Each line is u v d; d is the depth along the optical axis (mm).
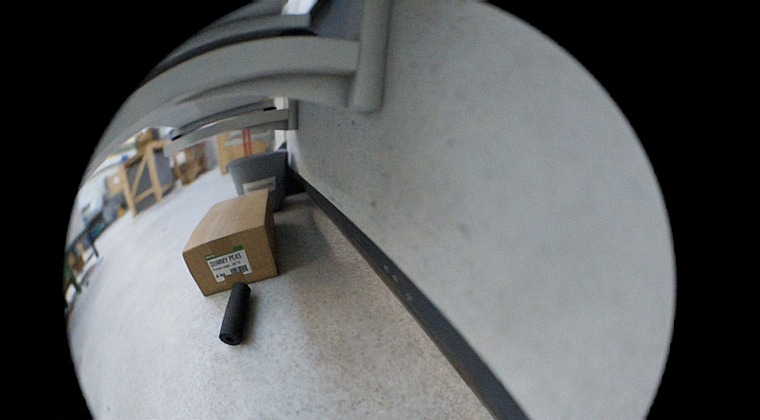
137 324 230
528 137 53
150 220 807
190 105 122
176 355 223
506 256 95
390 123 135
